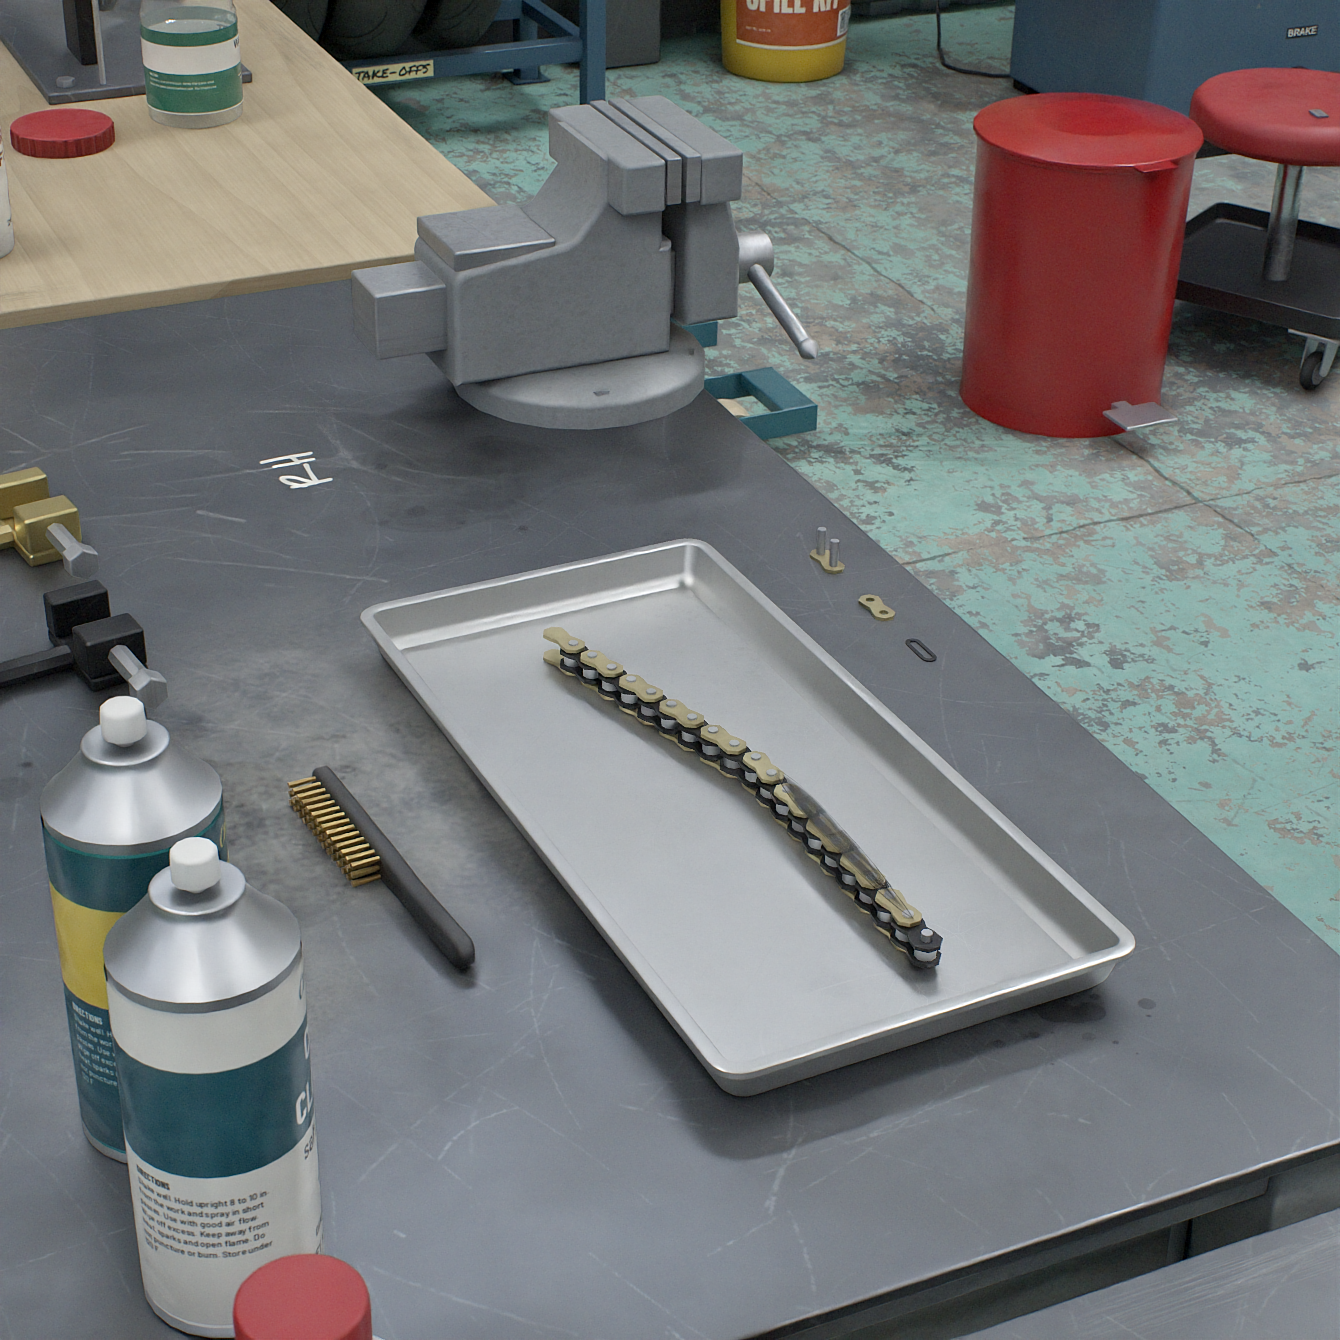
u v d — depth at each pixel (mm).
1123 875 1161
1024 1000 1062
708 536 1451
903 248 4374
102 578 1394
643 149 1547
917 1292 934
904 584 1404
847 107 5063
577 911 1128
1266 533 3444
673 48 5399
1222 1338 907
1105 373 3655
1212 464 3633
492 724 1259
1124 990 1085
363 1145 989
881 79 5232
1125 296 3597
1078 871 1163
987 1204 966
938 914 1125
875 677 1314
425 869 1155
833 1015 1060
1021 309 3629
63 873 913
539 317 1569
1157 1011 1073
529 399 1573
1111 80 4846
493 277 1542
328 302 1751
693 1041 1011
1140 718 3012
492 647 1326
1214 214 4217
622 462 1535
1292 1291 929
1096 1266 1117
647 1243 944
